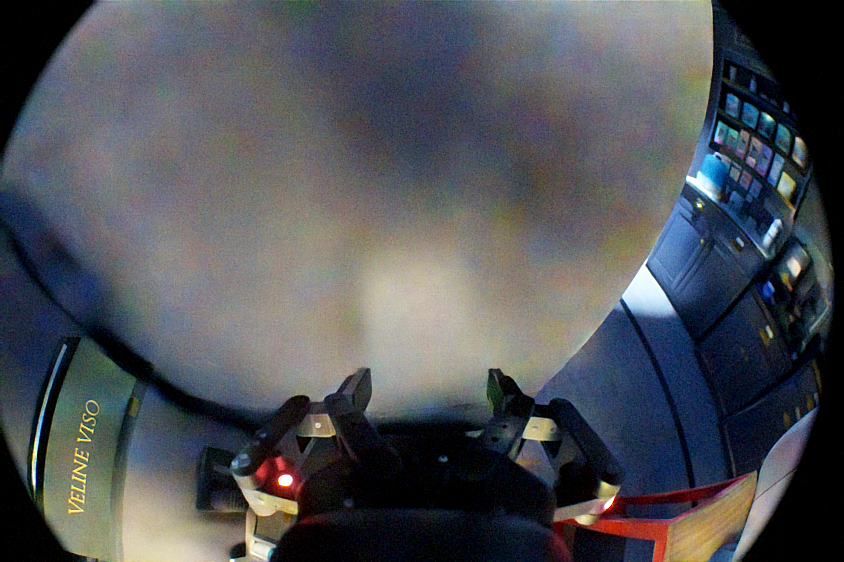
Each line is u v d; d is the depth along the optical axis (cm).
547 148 6.5
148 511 10.9
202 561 13.3
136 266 8.9
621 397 95.1
